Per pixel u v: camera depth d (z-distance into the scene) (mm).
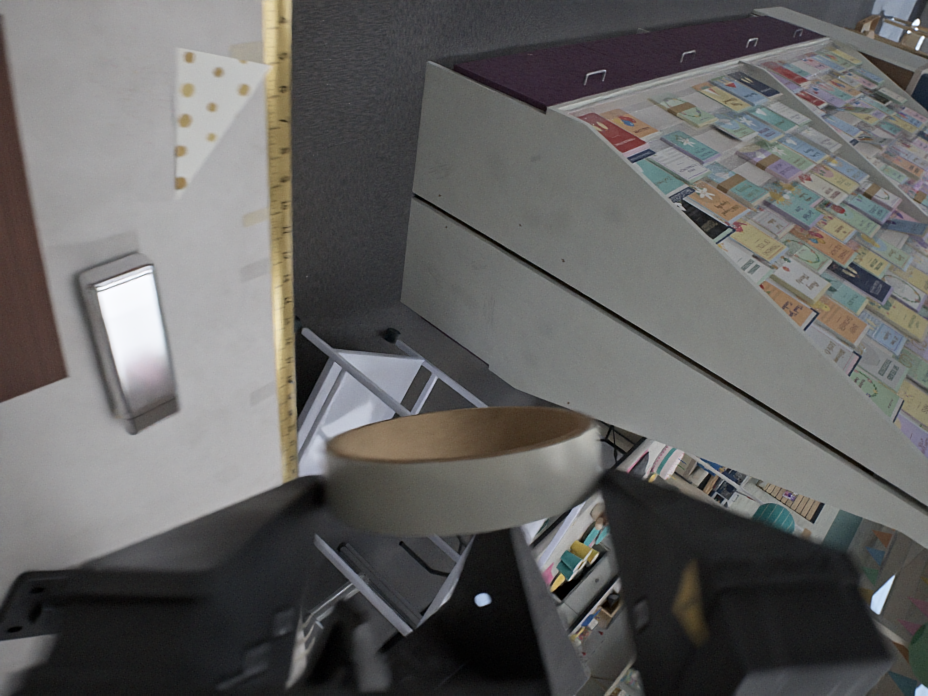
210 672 106
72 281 449
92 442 535
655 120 1858
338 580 3280
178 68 426
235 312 583
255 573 131
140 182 450
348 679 207
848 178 2161
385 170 1980
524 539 254
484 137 1833
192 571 107
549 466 171
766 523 129
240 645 120
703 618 111
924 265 2032
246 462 708
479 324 2161
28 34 347
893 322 1728
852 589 104
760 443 1619
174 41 414
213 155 483
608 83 1895
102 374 509
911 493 1395
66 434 511
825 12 4373
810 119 2299
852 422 1432
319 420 1914
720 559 108
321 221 1894
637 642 156
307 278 1975
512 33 2072
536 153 1736
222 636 111
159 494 630
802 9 3985
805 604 103
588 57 2081
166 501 643
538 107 1686
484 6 1913
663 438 1826
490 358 2191
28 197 393
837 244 1849
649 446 3532
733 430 1659
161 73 420
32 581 543
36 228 407
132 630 101
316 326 2124
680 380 1711
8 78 349
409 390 2798
